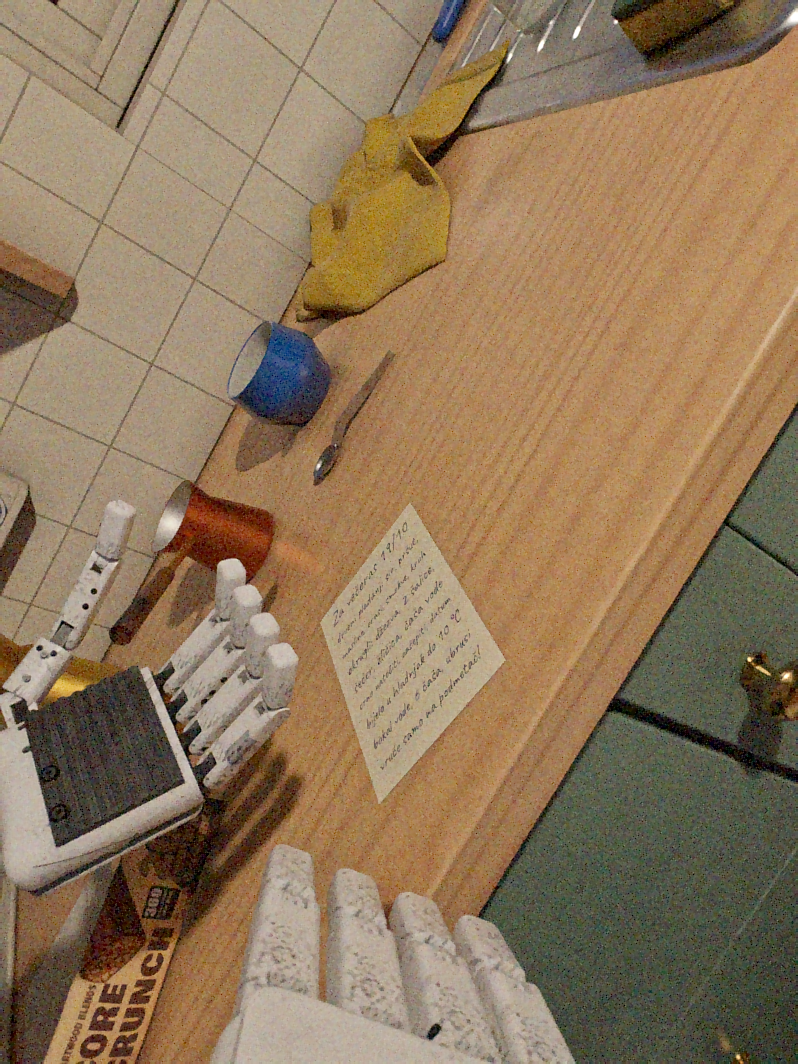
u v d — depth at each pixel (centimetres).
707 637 36.4
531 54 56.9
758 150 33.4
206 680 35.7
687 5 39.0
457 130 60.9
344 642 45.5
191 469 82.4
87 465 77.6
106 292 72.6
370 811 37.5
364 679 42.2
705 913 46.3
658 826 40.6
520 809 32.8
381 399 54.1
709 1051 53.9
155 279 74.1
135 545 82.8
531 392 40.0
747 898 48.0
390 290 59.8
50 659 37.1
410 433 48.8
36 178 67.0
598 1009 44.9
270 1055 10.8
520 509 37.1
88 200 69.3
